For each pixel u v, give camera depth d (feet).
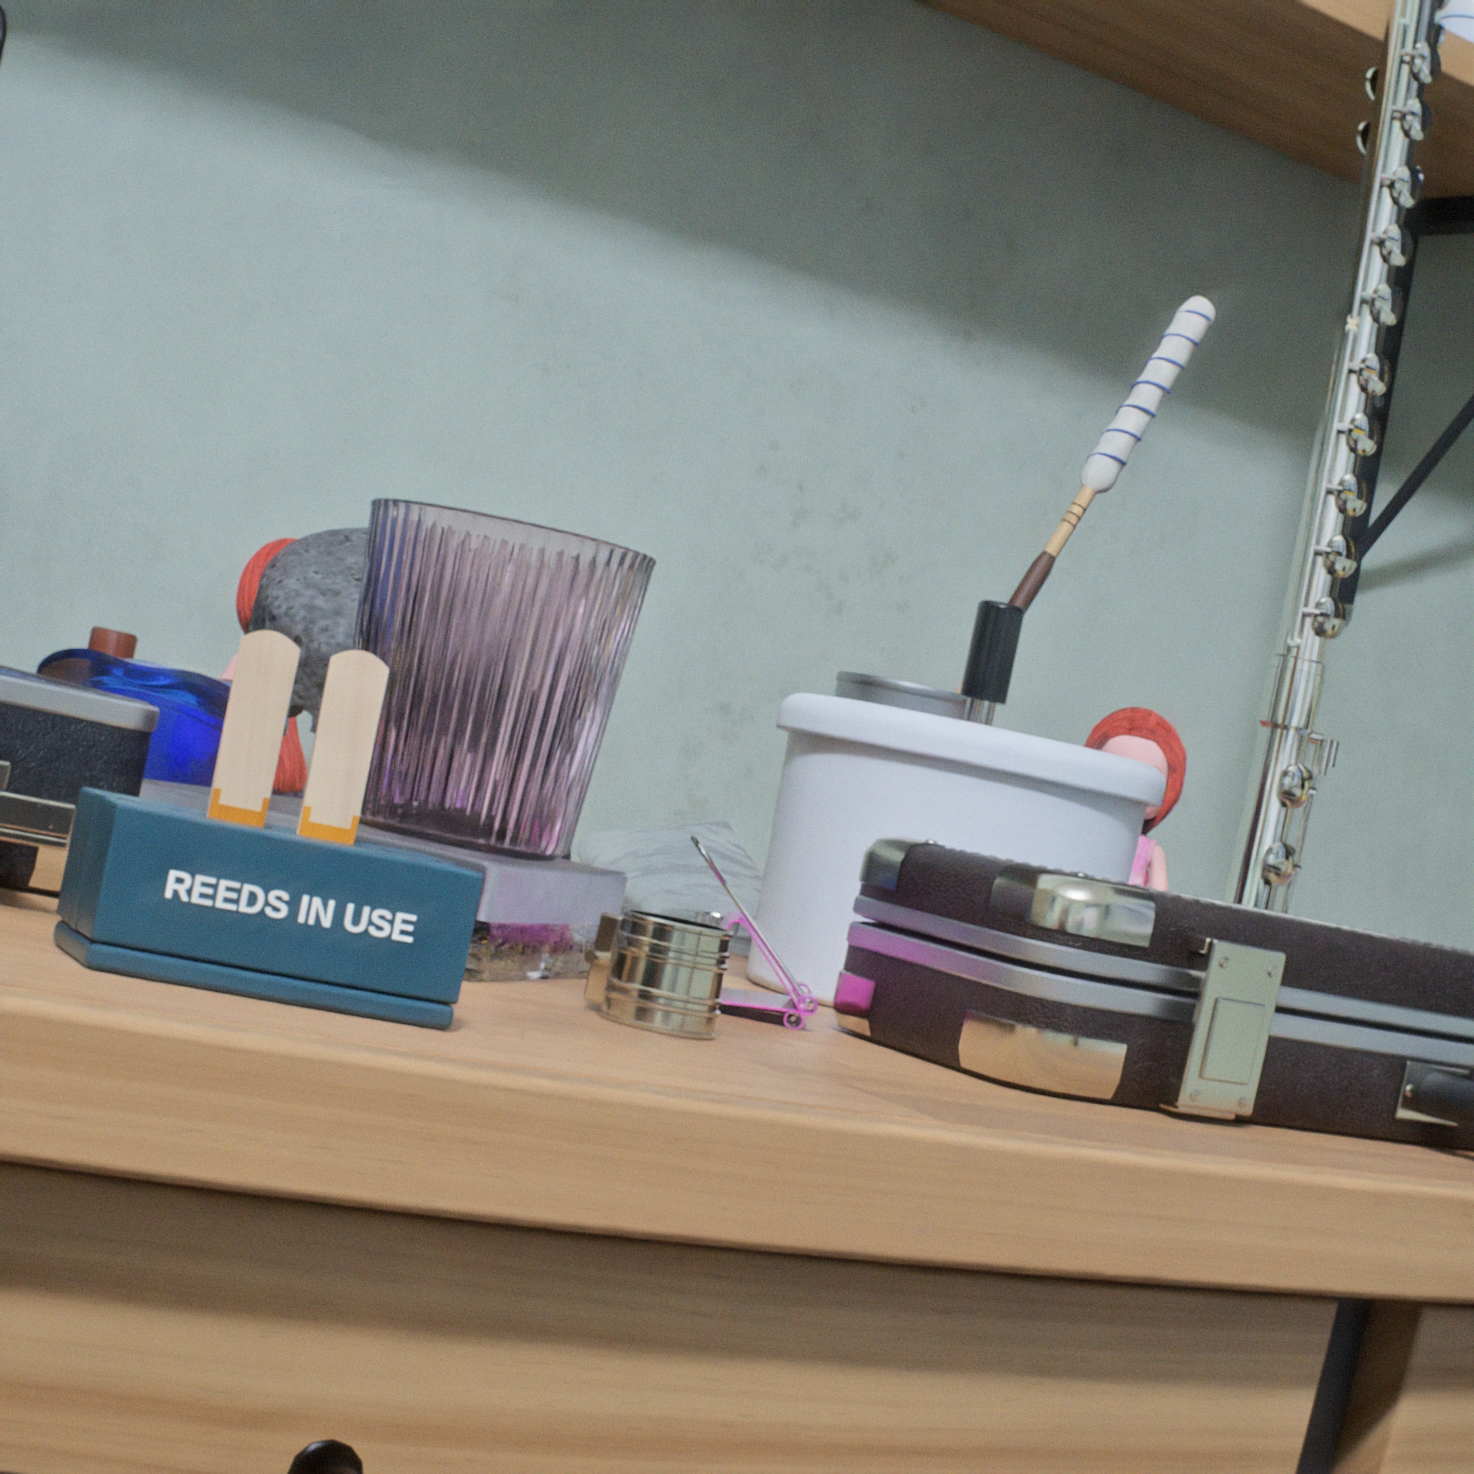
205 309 3.708
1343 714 4.854
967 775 2.818
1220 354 4.637
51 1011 1.583
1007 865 2.412
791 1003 2.576
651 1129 1.799
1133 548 4.571
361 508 3.854
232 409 3.741
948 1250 1.935
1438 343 4.909
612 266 4.026
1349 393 3.444
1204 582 4.658
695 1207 1.822
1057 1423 2.089
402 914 1.872
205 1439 1.722
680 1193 1.815
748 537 4.184
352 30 3.780
